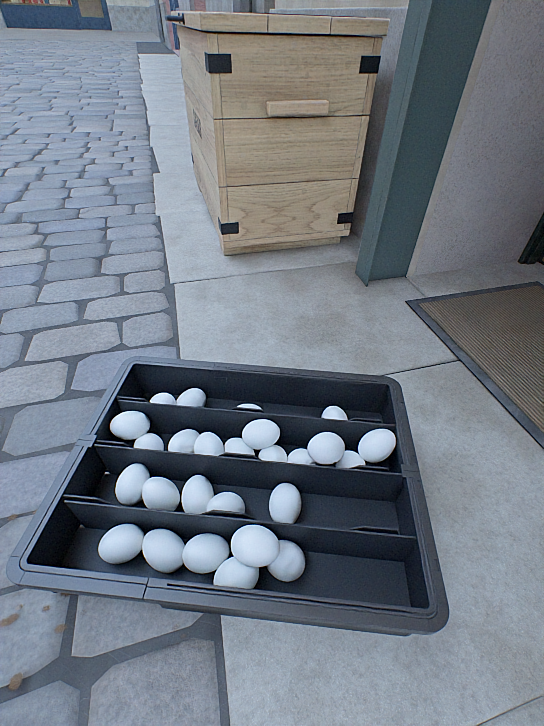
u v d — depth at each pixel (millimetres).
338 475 477
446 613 352
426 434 608
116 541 423
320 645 400
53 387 664
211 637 408
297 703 365
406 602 424
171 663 387
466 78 688
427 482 545
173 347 755
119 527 437
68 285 910
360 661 391
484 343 770
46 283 924
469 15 622
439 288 936
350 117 848
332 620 346
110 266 980
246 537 395
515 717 362
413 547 423
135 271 979
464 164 805
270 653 394
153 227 1166
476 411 647
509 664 392
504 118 760
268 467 480
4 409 632
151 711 360
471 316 840
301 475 486
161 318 820
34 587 364
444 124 735
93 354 732
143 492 467
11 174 1505
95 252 1038
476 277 982
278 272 981
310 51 745
